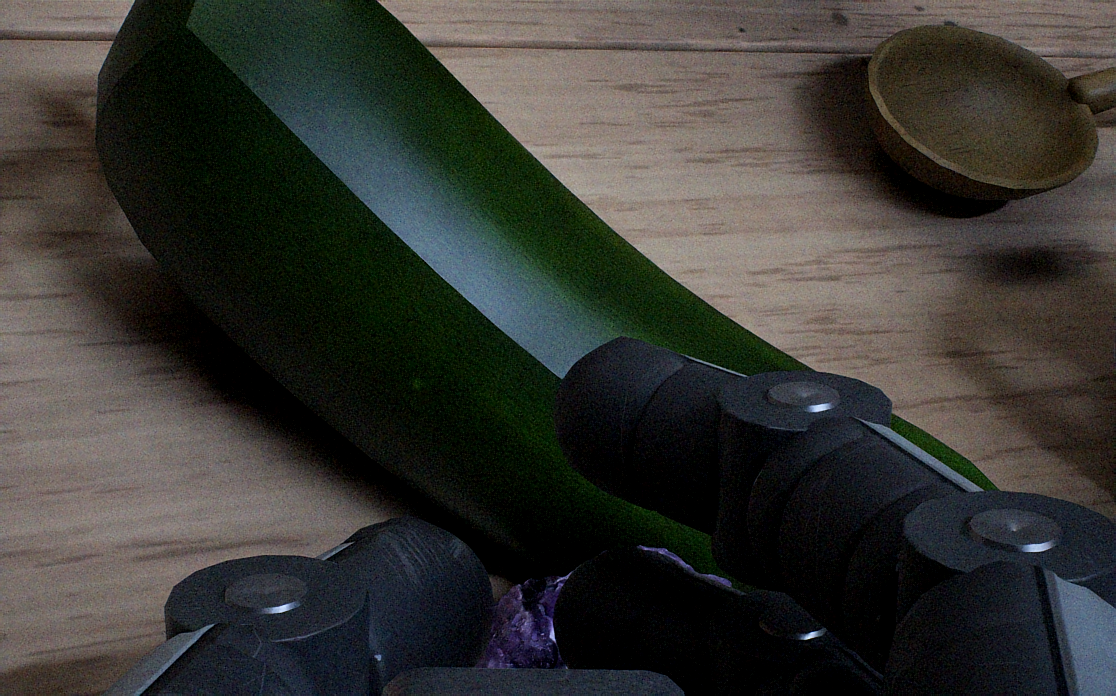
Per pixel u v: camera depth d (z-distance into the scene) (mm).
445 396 273
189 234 271
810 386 196
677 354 208
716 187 379
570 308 274
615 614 212
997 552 162
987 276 400
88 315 295
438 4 374
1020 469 370
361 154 265
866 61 427
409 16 368
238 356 303
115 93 270
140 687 186
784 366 292
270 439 296
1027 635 147
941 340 382
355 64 268
